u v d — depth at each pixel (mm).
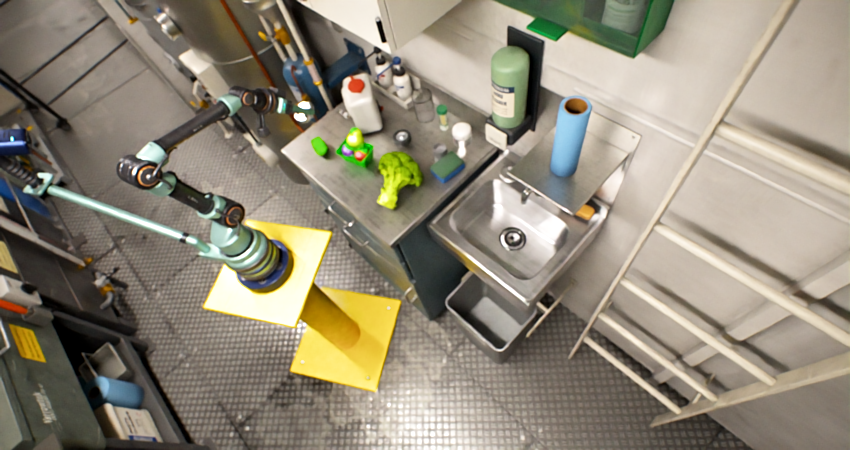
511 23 993
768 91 689
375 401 1900
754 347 1176
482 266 1219
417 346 1994
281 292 1322
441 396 1869
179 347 2178
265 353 2091
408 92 1489
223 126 2836
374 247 1594
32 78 3641
